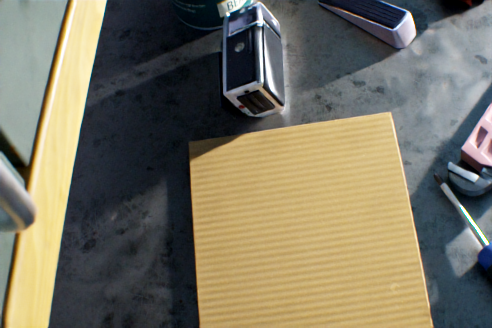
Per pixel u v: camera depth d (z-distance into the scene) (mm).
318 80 840
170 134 830
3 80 326
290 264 732
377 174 767
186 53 883
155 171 810
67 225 792
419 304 695
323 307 706
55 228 379
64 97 395
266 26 820
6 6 328
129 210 791
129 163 819
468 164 767
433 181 763
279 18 891
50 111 376
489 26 849
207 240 755
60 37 397
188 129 831
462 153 758
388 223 739
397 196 752
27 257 343
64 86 395
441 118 797
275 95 791
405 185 757
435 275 714
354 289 711
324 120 814
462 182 738
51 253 372
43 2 370
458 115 796
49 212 372
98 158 828
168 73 872
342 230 742
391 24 828
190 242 764
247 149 801
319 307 707
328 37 868
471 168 764
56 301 750
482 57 829
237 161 795
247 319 710
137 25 915
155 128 837
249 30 807
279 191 772
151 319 729
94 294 749
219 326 710
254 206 767
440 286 708
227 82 790
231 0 858
